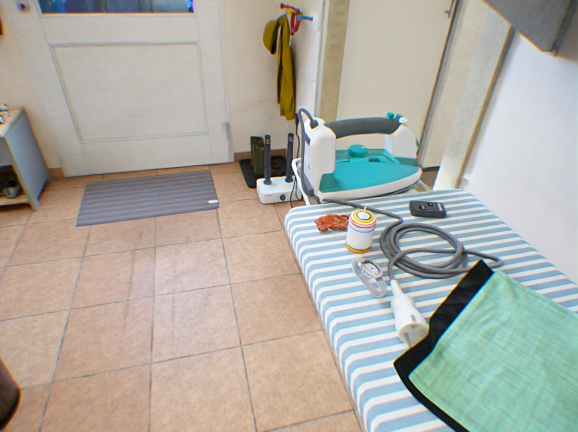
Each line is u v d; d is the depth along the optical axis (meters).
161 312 1.570
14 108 2.043
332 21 1.624
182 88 2.249
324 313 0.497
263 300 1.641
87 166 2.370
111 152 2.355
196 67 2.199
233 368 1.380
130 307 1.585
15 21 1.853
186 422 1.222
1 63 1.953
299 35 2.058
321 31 1.694
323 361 1.416
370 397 0.402
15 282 1.673
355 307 0.499
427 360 0.423
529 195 0.747
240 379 1.347
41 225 1.996
